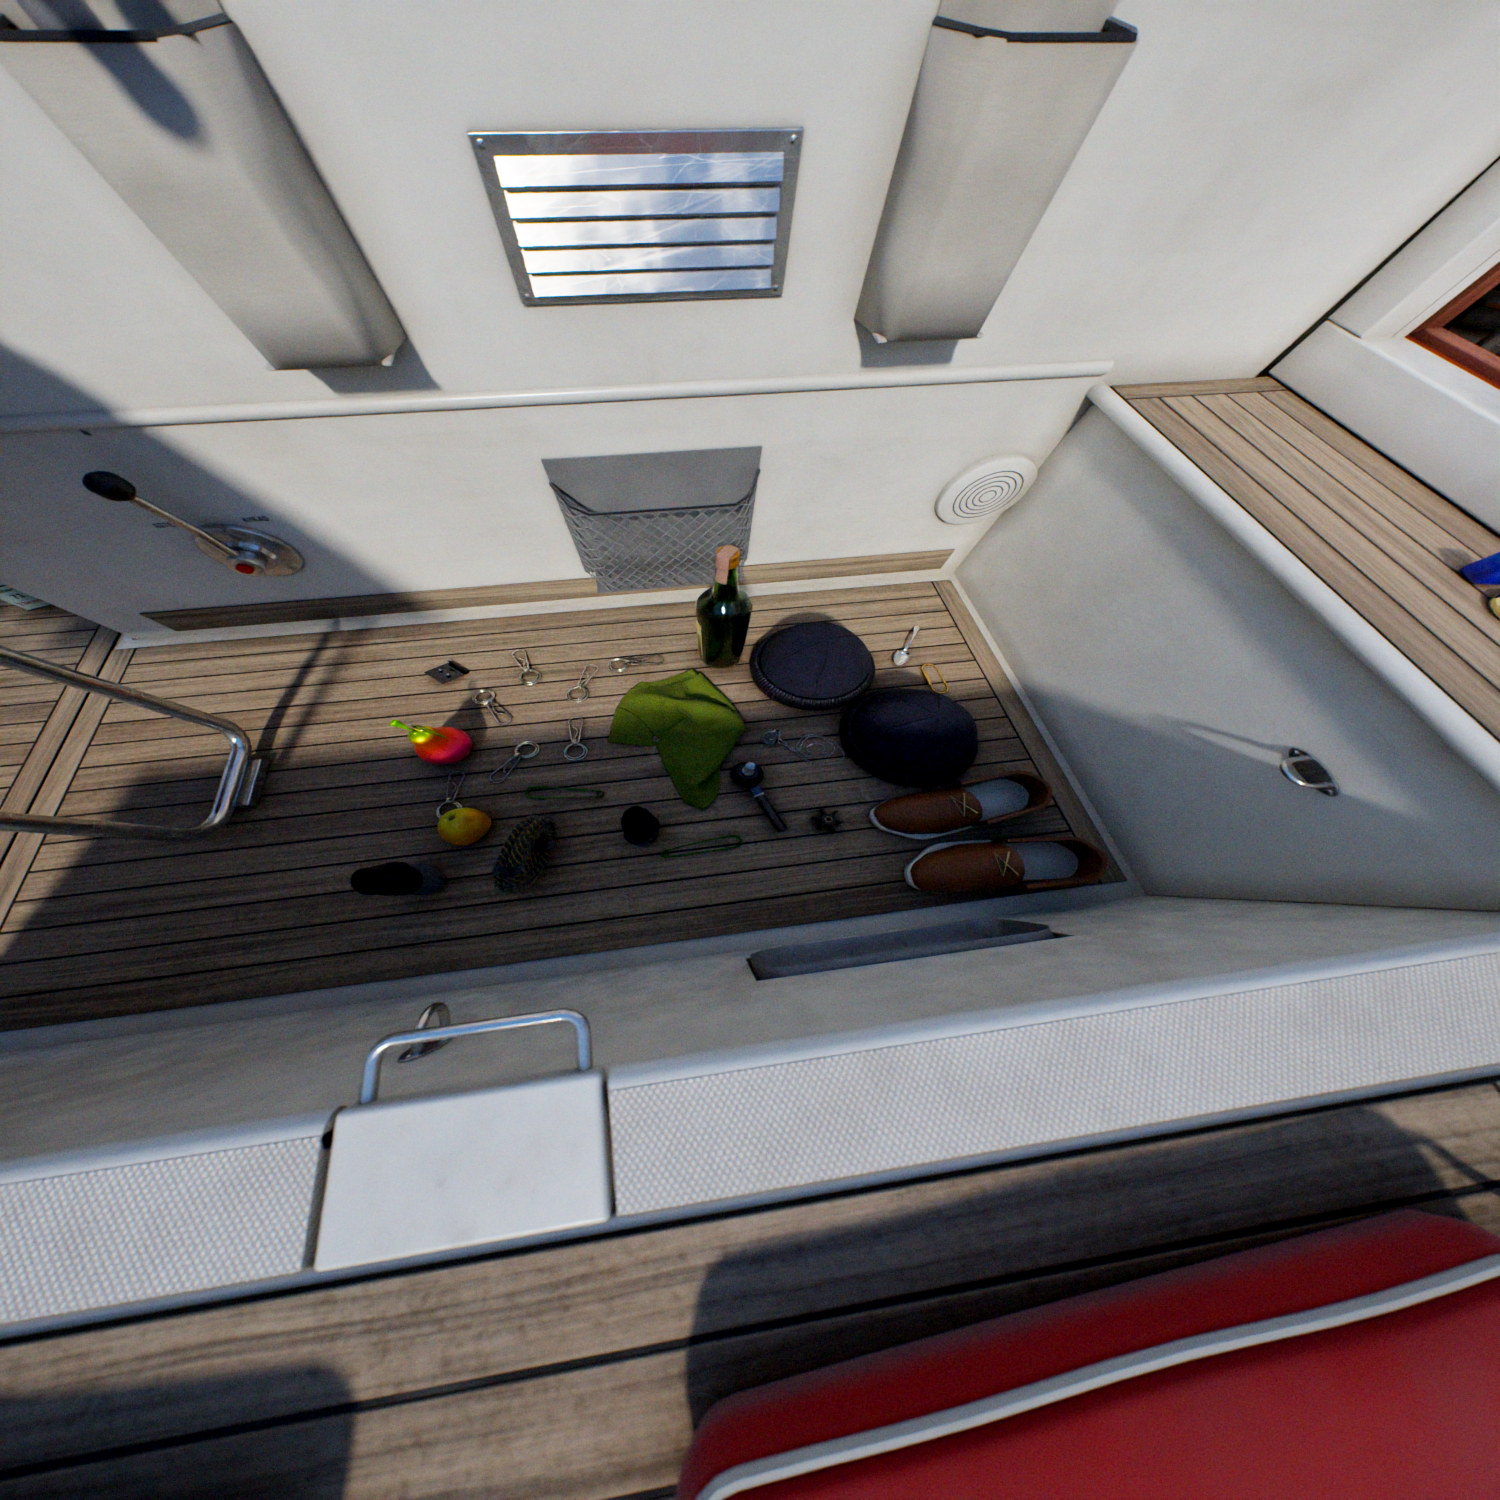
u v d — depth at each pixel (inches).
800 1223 9.45
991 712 33.93
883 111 14.97
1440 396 20.34
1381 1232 8.94
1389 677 16.57
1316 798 19.76
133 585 30.75
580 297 18.55
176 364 19.24
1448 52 15.21
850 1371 8.12
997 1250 9.30
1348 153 17.31
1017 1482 6.86
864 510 32.22
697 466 26.97
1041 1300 8.98
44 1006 24.60
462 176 15.22
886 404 24.78
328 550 29.87
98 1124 12.34
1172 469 22.09
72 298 16.92
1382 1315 7.88
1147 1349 7.73
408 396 21.49
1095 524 27.25
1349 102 16.03
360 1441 8.08
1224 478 21.21
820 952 24.15
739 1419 7.64
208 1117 11.87
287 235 14.29
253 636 36.53
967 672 35.56
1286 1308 8.03
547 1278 9.03
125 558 28.54
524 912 27.09
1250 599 20.77
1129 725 27.38
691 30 13.11
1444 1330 7.69
